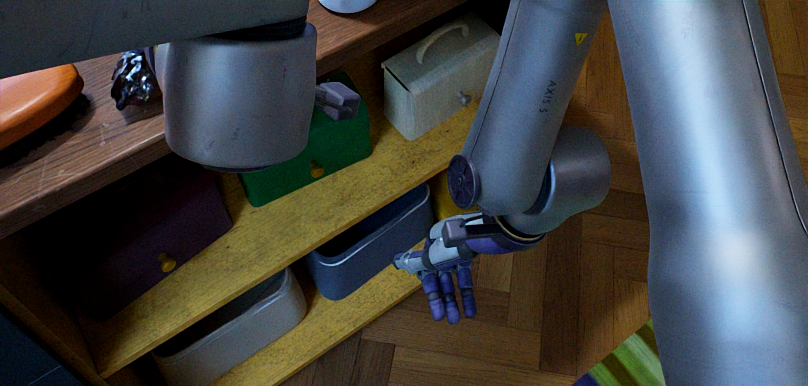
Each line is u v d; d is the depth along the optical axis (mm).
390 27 734
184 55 339
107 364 902
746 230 359
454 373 1367
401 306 1449
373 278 1384
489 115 553
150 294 961
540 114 536
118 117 647
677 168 381
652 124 396
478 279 1488
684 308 365
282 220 1035
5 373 744
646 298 1468
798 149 1710
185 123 344
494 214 585
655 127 394
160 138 636
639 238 1554
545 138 549
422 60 1058
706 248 364
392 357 1384
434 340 1406
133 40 262
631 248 1539
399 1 748
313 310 1342
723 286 354
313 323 1326
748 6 393
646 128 401
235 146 343
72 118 645
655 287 388
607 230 1565
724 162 369
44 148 624
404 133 1119
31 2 216
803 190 376
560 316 1441
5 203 589
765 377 342
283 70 345
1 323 691
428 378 1360
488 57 1104
